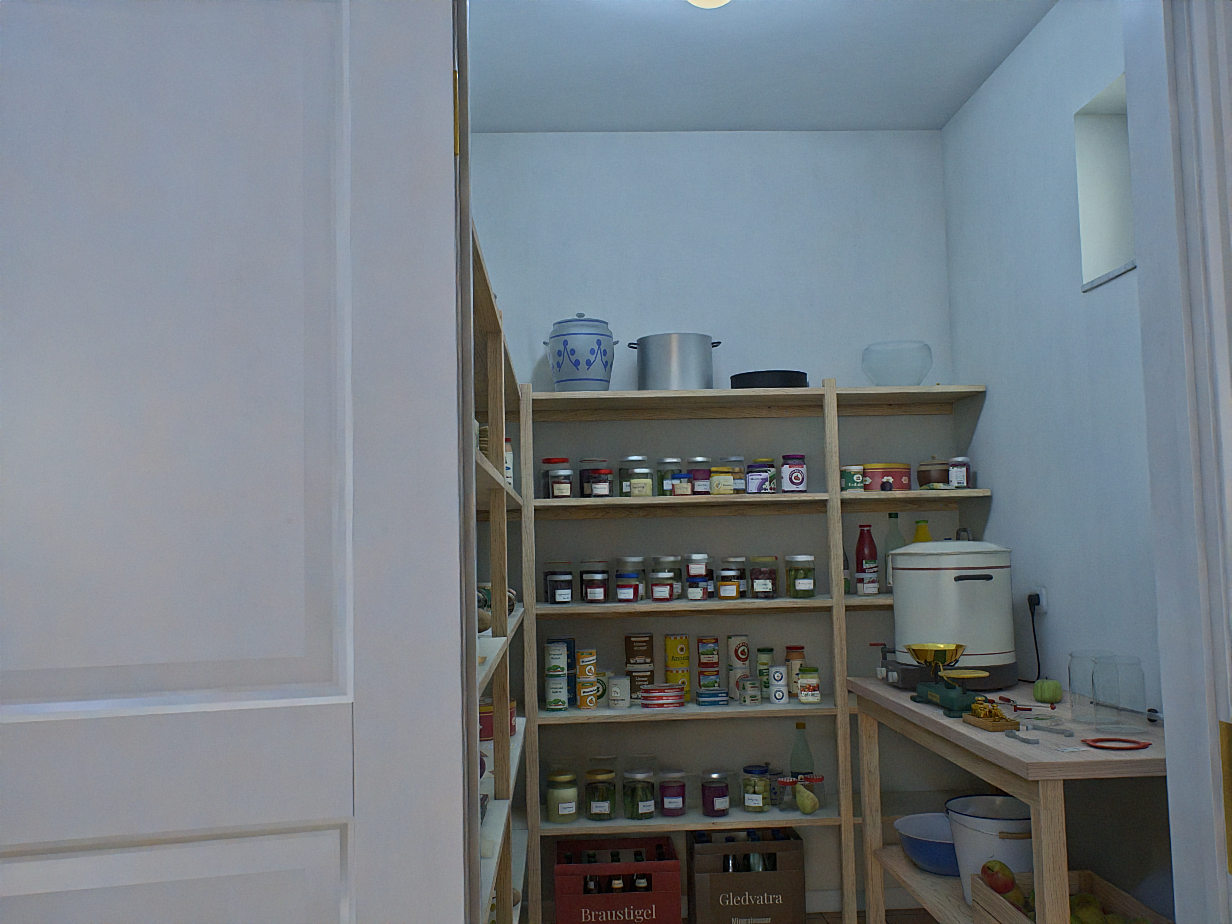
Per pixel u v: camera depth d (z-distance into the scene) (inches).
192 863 45.23
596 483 148.49
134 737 44.76
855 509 158.99
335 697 46.92
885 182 163.84
